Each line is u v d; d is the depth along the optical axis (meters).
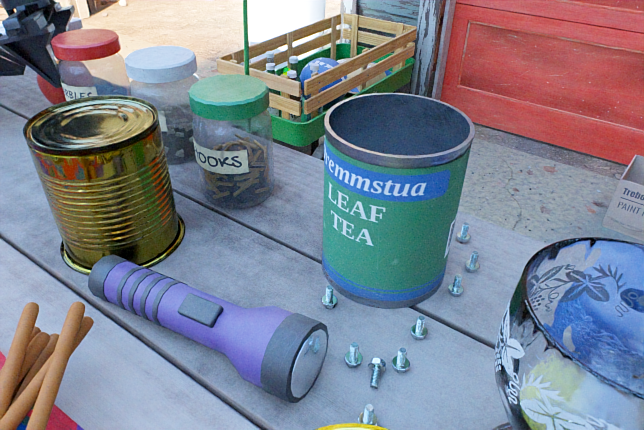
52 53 0.617
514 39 2.209
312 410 0.322
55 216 0.407
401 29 2.251
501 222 1.840
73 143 0.371
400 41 2.119
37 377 0.294
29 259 0.441
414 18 2.308
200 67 3.117
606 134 2.158
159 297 0.354
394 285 0.381
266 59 2.073
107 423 0.313
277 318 0.317
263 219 0.488
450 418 0.319
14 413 0.274
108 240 0.404
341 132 0.400
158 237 0.430
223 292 0.407
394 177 0.325
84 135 0.383
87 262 0.419
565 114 2.221
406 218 0.344
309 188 0.534
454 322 0.385
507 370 0.216
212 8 4.281
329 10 4.269
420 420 0.317
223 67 1.842
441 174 0.330
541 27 2.111
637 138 2.094
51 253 0.444
